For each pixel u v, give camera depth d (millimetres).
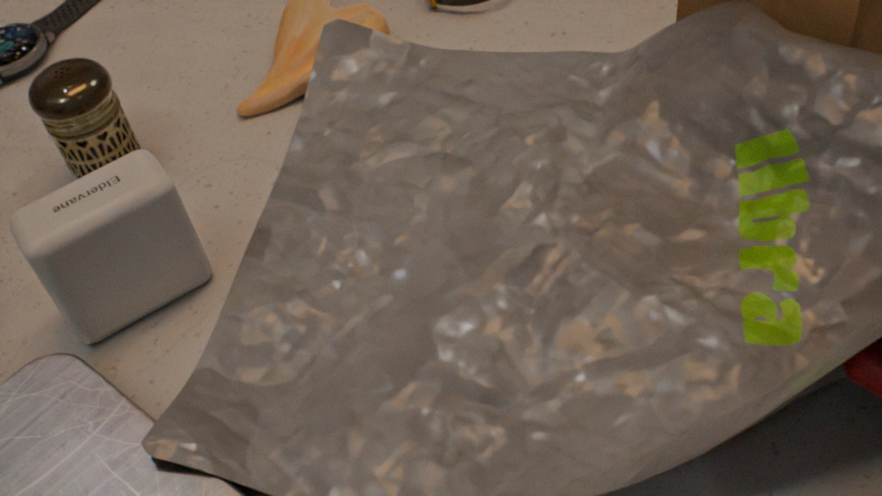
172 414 428
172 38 638
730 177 481
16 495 410
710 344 430
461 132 538
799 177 460
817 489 388
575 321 444
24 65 625
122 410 431
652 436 402
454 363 440
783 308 437
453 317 459
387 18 623
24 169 572
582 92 549
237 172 548
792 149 463
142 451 416
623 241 478
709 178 485
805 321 433
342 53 577
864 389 413
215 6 656
